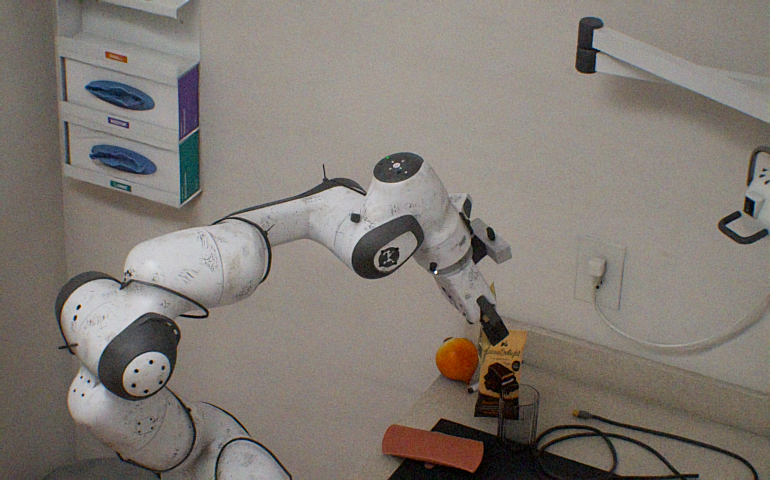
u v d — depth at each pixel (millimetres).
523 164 3463
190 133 3716
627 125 3337
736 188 3297
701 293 3415
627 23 3254
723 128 3259
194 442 2829
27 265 3931
